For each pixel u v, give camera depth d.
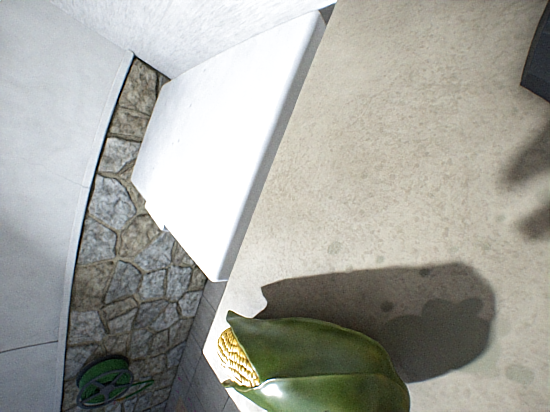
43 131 0.683
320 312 0.141
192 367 1.647
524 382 0.069
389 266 0.117
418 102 0.120
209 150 0.394
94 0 0.497
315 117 0.174
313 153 0.169
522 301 0.075
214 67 0.468
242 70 0.371
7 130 0.597
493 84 0.093
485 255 0.087
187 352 1.734
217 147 0.375
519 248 0.079
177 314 1.559
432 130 0.112
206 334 1.586
